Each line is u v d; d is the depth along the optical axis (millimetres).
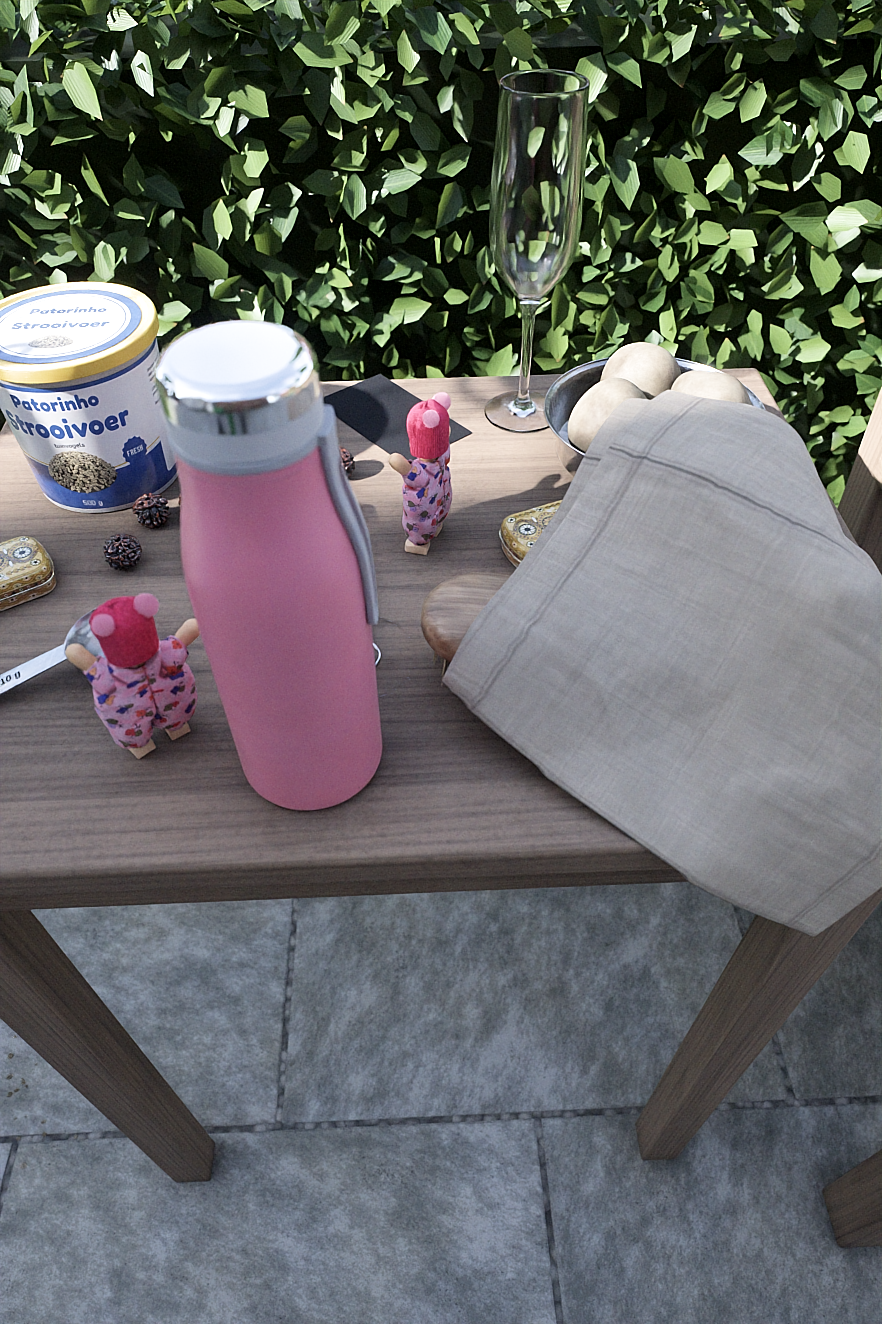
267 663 333
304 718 361
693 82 846
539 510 543
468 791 425
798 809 399
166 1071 1028
